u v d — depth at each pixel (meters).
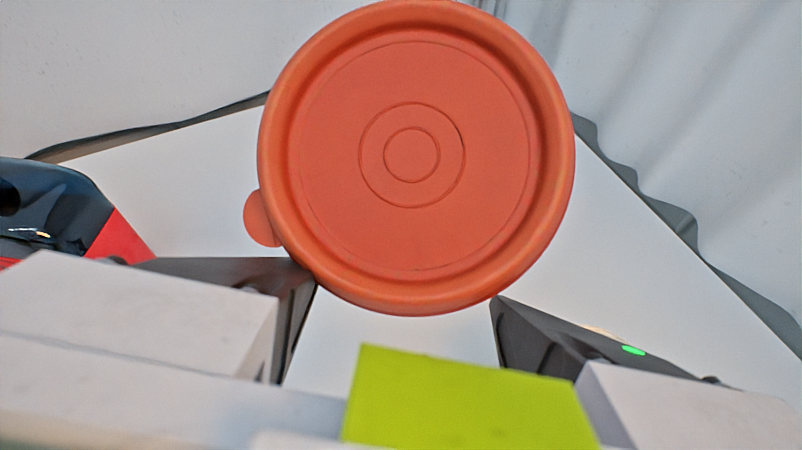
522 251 0.106
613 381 0.073
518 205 0.113
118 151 0.470
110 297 0.063
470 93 0.115
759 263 0.358
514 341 0.114
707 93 0.346
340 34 0.113
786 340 0.590
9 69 0.399
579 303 0.368
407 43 0.117
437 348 0.344
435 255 0.114
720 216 0.380
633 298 0.372
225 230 0.409
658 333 0.353
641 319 0.360
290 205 0.114
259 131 0.114
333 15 0.495
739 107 0.334
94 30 0.395
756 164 0.348
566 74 0.494
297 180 0.118
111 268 0.070
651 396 0.071
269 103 0.112
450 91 0.116
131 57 0.424
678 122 0.387
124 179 0.446
